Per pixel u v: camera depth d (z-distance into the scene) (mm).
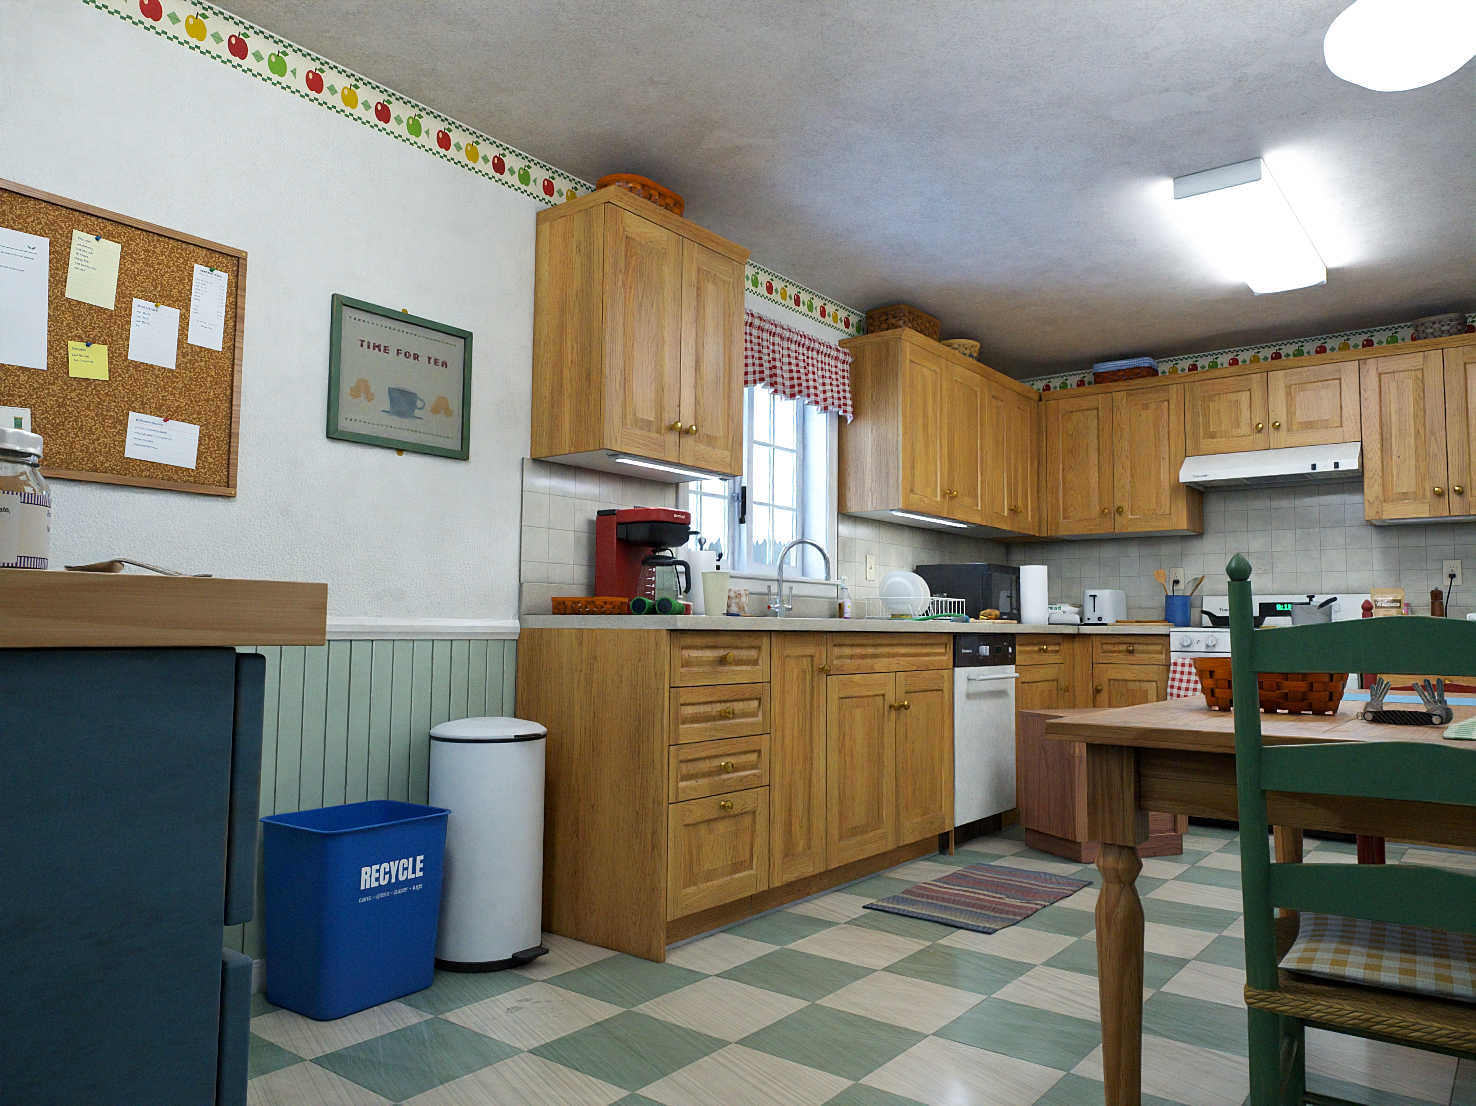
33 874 503
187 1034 556
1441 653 1129
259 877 2495
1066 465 5548
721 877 2940
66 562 2193
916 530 5173
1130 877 1464
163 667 554
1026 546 5983
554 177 3339
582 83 2827
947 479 4765
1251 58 2672
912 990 2532
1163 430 5252
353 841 2334
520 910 2694
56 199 2189
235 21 2526
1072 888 3531
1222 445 5072
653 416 3191
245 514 2501
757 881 3059
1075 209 3633
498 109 2973
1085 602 5376
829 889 3473
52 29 2210
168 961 550
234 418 2471
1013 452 5379
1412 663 1144
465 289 3043
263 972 2481
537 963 2708
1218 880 3699
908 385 4501
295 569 2596
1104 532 5398
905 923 3114
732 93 2871
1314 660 1199
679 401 3290
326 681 2652
